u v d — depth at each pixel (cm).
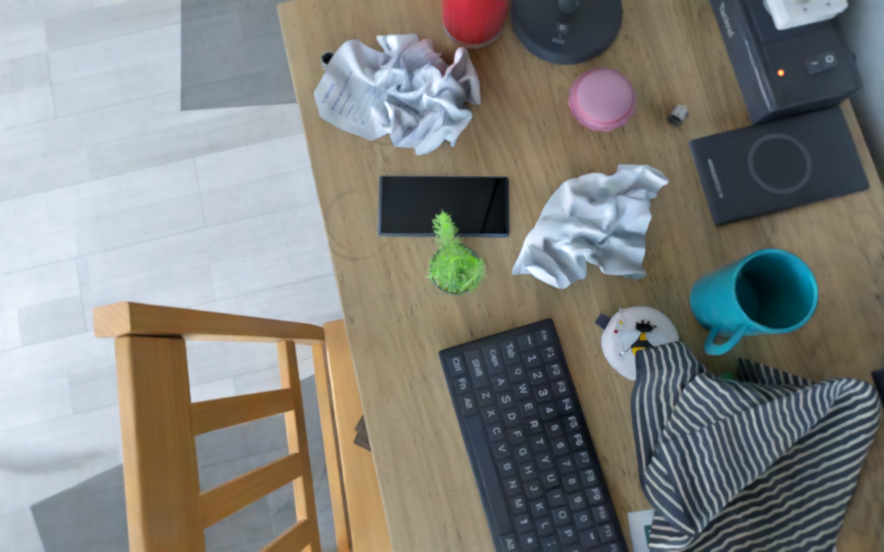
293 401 72.9
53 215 139.5
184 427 50.0
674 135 64.0
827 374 59.8
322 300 135.9
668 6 66.5
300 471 71.2
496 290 61.4
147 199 140.0
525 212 62.7
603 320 60.2
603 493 56.9
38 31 147.1
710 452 55.9
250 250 137.9
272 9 147.8
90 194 140.3
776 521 56.5
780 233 62.2
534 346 58.8
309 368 133.4
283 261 137.4
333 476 87.1
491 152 63.8
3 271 137.3
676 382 57.9
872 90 65.9
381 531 84.1
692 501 55.4
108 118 143.3
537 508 56.3
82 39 146.7
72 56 146.0
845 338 60.4
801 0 58.6
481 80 65.2
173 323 50.2
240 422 59.2
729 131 62.9
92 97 144.2
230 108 143.6
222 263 137.4
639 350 55.9
